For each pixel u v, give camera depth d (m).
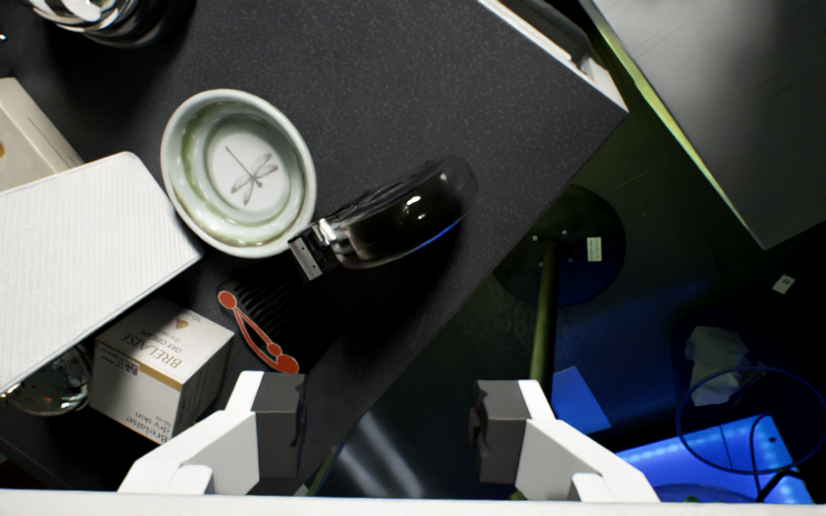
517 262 1.372
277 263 0.340
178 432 0.360
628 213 1.257
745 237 1.210
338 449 1.737
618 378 1.440
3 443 0.523
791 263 1.206
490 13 0.253
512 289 1.408
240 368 0.392
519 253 1.360
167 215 0.339
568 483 0.106
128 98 0.324
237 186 0.319
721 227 1.215
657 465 1.353
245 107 0.290
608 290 1.347
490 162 0.282
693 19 0.369
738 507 0.083
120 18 0.269
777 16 0.356
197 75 0.306
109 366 0.340
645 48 0.384
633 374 1.423
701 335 1.196
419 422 1.687
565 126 0.265
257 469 0.115
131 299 0.293
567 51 0.495
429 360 1.579
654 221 1.249
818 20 0.351
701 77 0.382
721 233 1.220
